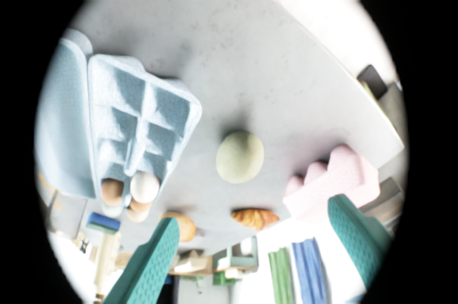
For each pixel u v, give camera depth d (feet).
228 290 8.300
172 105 0.629
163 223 0.369
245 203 1.342
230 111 0.679
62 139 0.749
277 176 1.050
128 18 0.428
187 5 0.417
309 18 2.879
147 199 0.803
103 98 0.509
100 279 1.545
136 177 0.798
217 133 0.768
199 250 2.702
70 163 0.898
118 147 0.766
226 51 0.511
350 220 0.259
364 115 0.691
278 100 0.643
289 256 5.705
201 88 0.602
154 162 0.835
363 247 0.218
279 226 6.507
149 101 0.543
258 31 0.468
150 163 0.826
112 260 1.756
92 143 0.675
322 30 3.016
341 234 0.290
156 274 0.292
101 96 0.504
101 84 0.484
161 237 0.331
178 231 0.402
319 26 2.967
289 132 0.770
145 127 0.655
